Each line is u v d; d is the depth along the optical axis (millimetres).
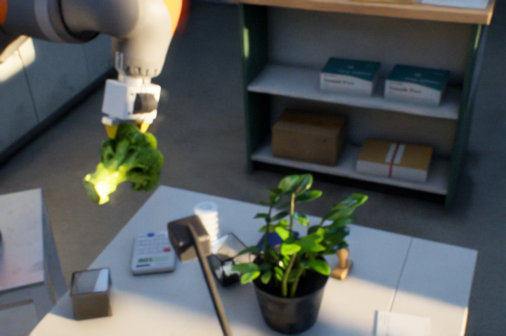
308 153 3131
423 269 1610
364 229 1739
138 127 1446
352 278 1592
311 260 1253
